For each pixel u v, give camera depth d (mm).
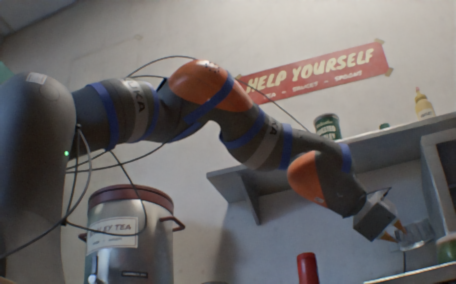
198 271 1704
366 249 1529
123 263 1430
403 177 1602
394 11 1966
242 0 2326
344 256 1545
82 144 927
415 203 1541
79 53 2589
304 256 1233
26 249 652
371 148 1530
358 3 2058
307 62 1991
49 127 753
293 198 1716
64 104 794
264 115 1170
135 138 1004
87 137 929
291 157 1184
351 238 1566
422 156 1290
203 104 1093
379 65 1857
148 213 1545
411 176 1593
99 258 1455
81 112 936
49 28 2844
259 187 1702
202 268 1705
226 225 1757
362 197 1214
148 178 1988
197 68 1086
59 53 2664
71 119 806
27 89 761
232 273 1656
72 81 2488
